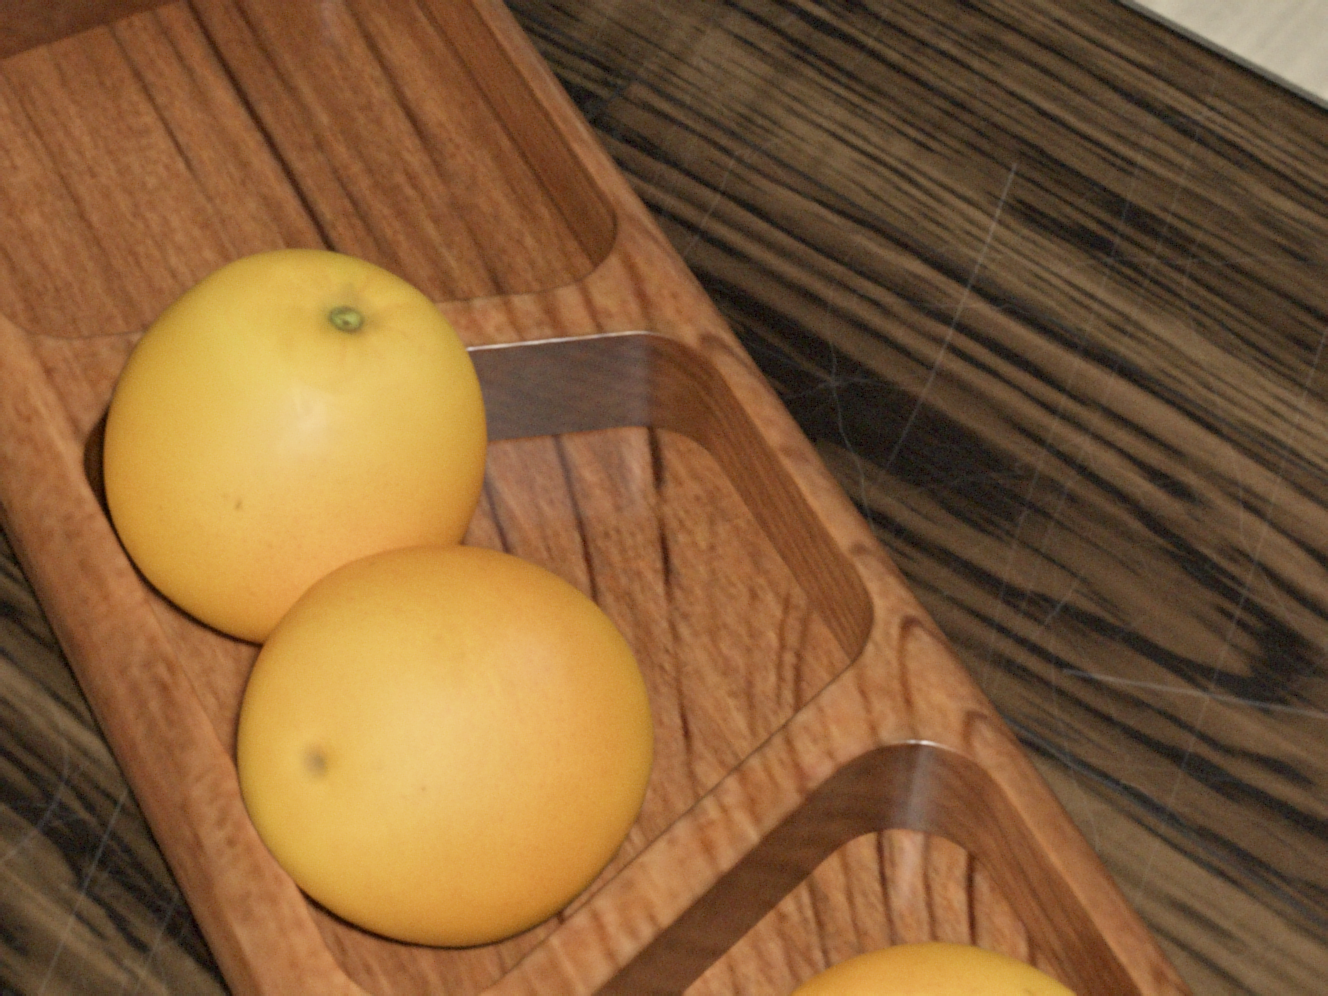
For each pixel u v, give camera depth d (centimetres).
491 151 64.6
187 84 65.7
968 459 61.5
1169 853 56.1
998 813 52.8
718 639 57.3
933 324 63.5
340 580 50.7
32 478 56.2
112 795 56.6
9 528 57.0
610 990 50.3
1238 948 55.0
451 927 50.1
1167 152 66.5
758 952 53.4
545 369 58.6
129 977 54.4
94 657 54.4
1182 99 67.4
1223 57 68.2
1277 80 67.6
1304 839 56.3
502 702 48.9
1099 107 67.3
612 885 51.0
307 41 66.5
